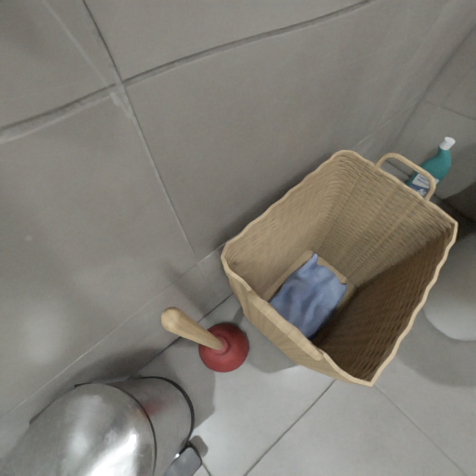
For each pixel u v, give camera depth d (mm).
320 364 294
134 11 110
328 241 645
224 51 162
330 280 609
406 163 355
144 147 181
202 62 157
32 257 164
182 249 330
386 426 495
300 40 201
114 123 145
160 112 166
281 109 264
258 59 188
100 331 313
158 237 274
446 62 599
